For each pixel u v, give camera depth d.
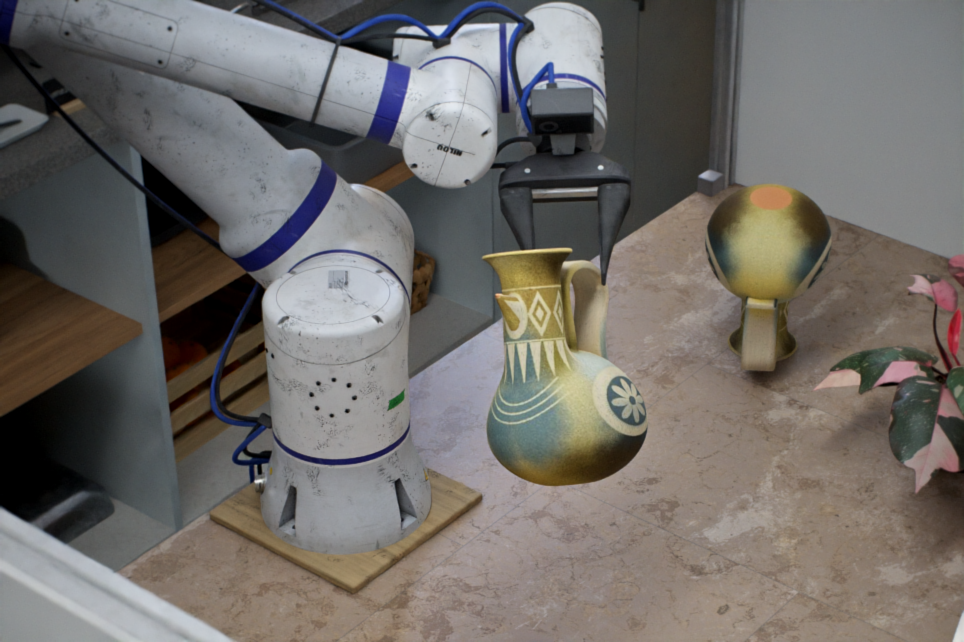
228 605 2.400
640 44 4.119
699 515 2.532
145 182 3.674
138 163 3.167
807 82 3.032
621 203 2.277
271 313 2.343
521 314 2.164
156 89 2.380
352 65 2.248
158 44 2.207
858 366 2.588
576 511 2.540
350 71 2.245
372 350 2.339
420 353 3.985
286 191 2.454
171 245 3.529
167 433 3.444
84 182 3.253
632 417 2.191
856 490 2.571
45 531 3.478
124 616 1.092
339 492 2.428
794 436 2.664
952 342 2.572
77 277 3.384
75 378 3.525
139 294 3.299
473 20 3.758
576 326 2.278
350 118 2.260
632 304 2.920
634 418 2.194
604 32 4.004
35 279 3.443
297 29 3.260
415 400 2.732
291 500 2.466
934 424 2.462
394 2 3.413
